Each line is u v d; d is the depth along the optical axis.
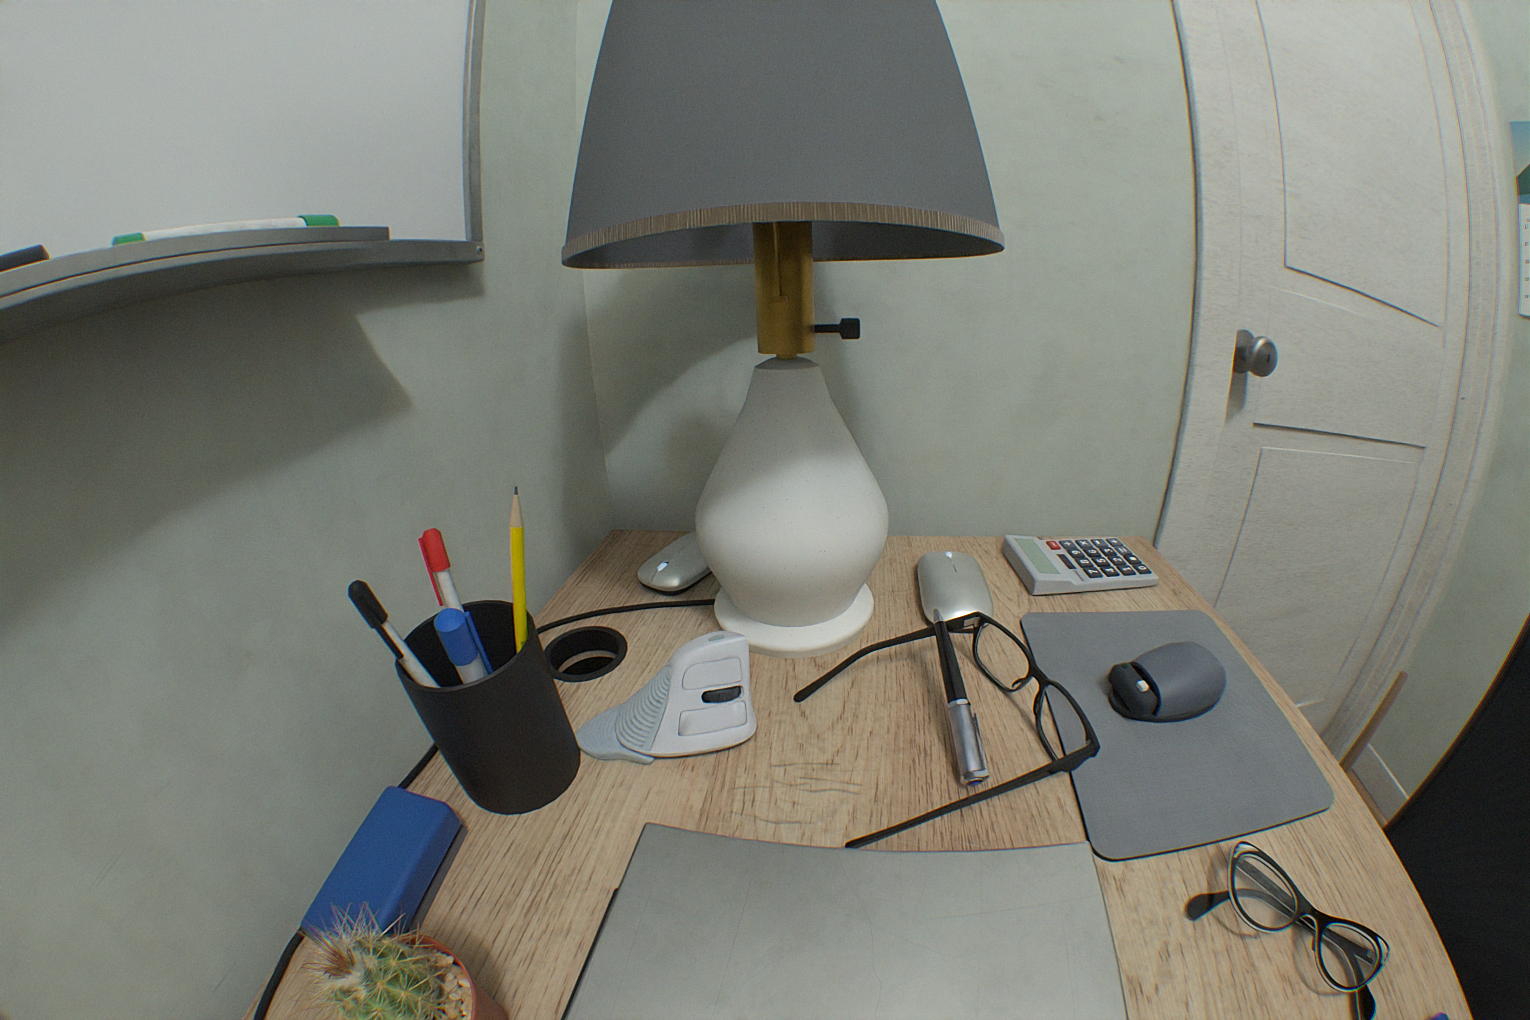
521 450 0.433
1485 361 0.308
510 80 0.326
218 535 0.153
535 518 0.458
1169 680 0.259
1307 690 0.693
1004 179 0.429
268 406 0.181
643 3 0.178
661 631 0.401
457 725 0.204
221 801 0.125
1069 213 0.431
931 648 0.367
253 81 0.107
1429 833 0.088
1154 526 0.549
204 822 0.111
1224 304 0.419
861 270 0.489
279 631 0.187
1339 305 0.435
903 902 0.174
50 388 0.057
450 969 0.107
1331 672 0.669
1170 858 0.175
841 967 0.148
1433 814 0.092
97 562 0.084
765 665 0.360
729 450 0.349
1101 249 0.440
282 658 0.186
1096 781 0.231
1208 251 0.401
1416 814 0.106
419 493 0.306
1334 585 0.598
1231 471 0.562
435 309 0.306
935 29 0.193
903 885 0.182
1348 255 0.398
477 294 0.351
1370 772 0.603
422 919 0.159
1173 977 0.116
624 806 0.246
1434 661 0.490
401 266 0.263
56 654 0.057
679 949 0.156
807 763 0.276
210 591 0.146
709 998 0.136
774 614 0.360
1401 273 0.370
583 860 0.211
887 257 0.409
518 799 0.230
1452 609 0.459
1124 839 0.191
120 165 0.058
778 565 0.325
